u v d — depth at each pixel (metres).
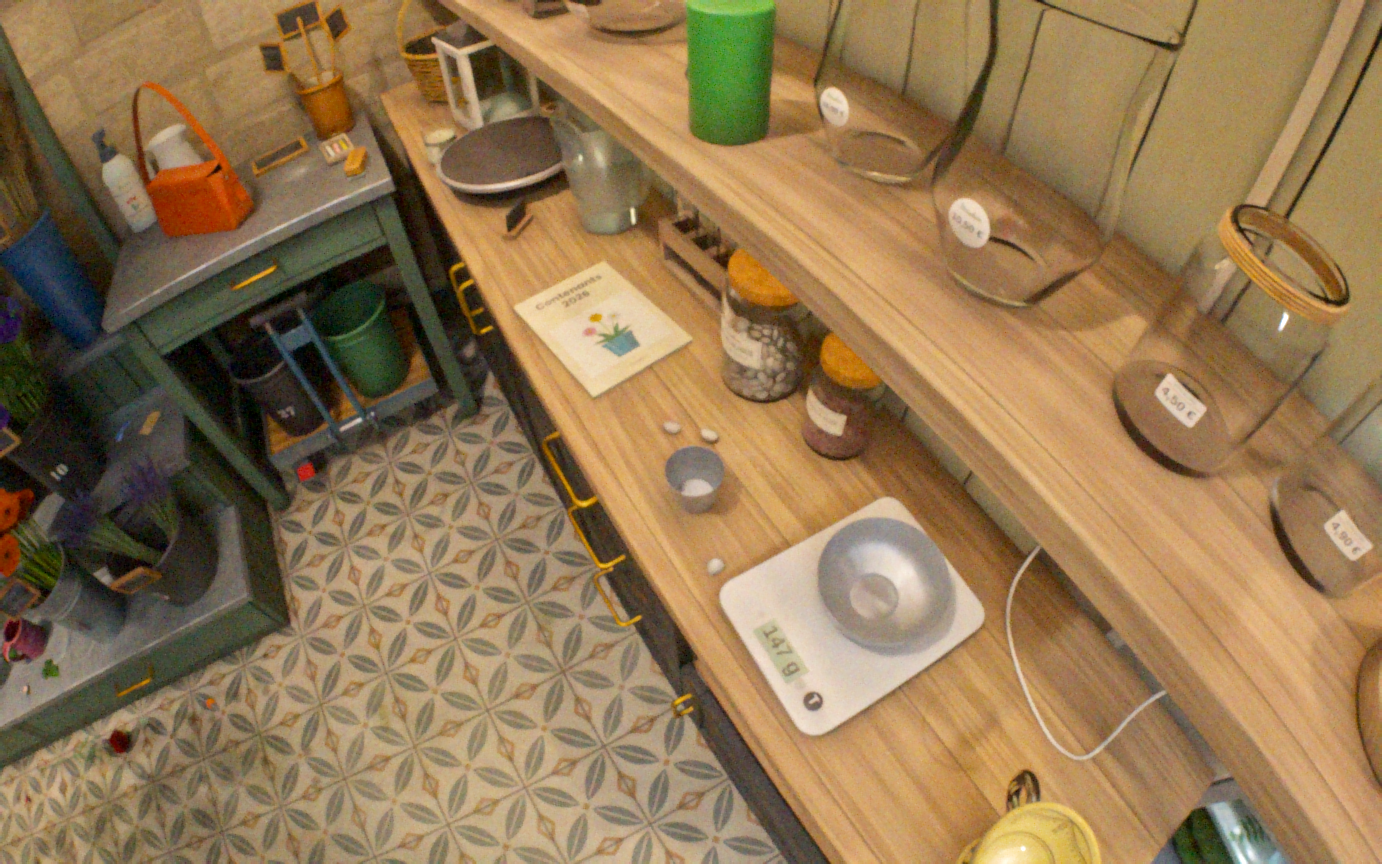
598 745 1.263
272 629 1.377
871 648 0.544
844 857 0.448
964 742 0.501
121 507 1.151
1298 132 0.220
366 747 1.232
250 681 1.303
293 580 1.482
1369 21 0.156
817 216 0.367
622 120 0.455
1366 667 0.175
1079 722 0.501
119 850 0.969
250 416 1.772
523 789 1.198
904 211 0.372
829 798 0.479
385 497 1.645
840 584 0.575
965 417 0.276
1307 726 0.171
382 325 1.509
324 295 1.540
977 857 0.365
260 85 1.205
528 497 1.646
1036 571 0.601
